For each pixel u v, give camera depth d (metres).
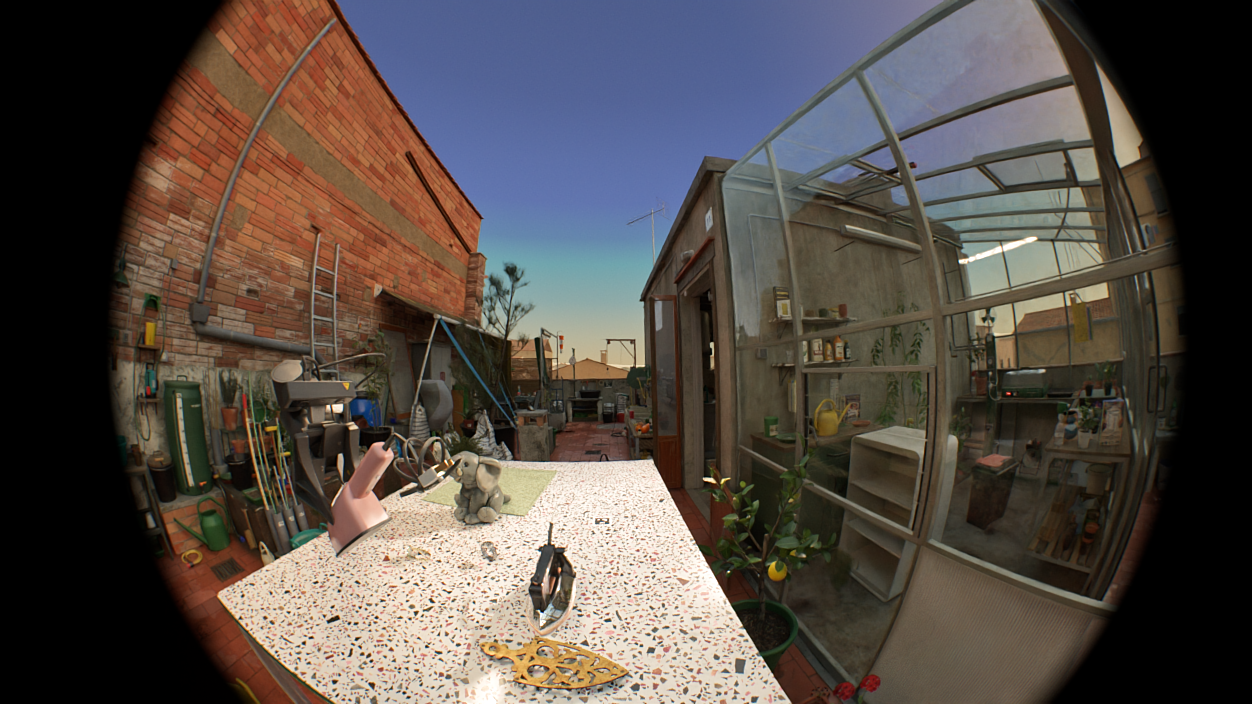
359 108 2.117
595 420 7.525
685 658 0.316
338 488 1.491
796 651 0.799
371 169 2.789
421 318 4.706
